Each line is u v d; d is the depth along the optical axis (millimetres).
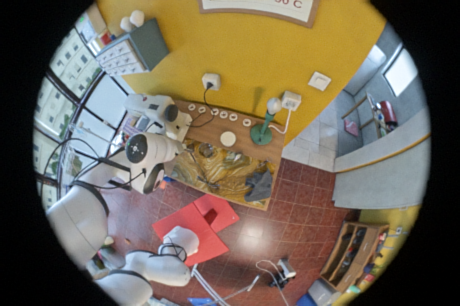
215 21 303
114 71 421
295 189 1325
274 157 700
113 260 652
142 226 1178
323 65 329
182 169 690
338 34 181
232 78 589
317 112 582
